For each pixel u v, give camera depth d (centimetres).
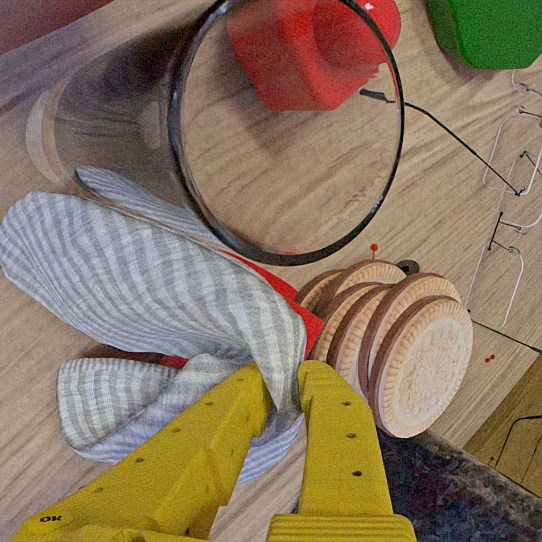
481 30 17.8
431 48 19.8
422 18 18.5
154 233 10.9
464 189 26.5
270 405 12.2
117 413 16.4
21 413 17.3
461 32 17.6
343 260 23.5
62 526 7.6
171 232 10.9
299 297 22.5
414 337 18.7
